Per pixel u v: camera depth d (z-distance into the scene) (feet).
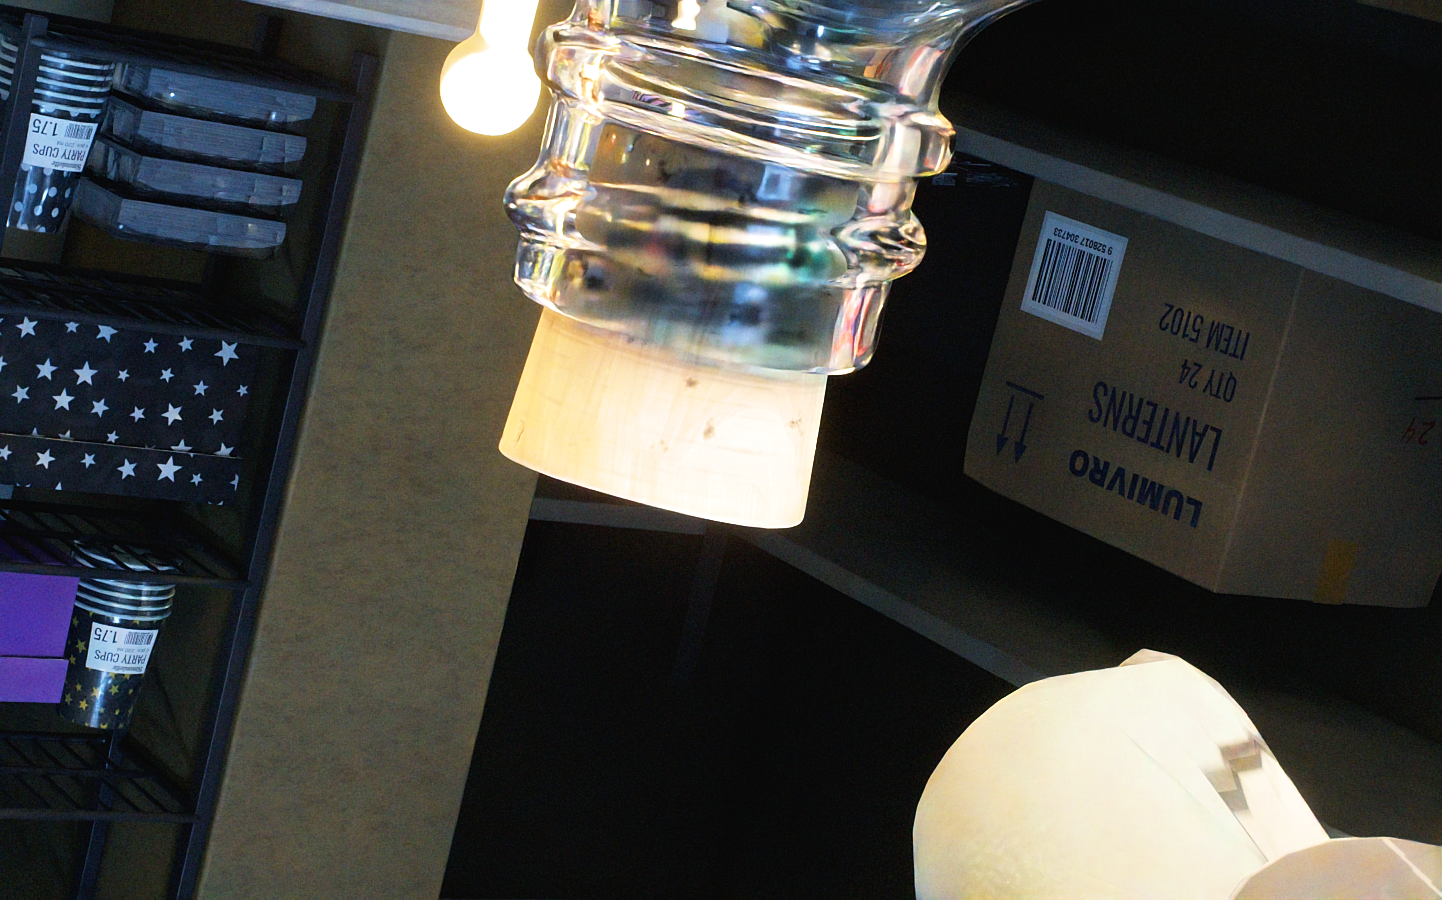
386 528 7.641
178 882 7.638
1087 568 14.400
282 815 7.705
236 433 7.460
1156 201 11.886
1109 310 12.351
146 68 7.114
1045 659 12.382
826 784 15.732
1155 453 12.093
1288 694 12.813
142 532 8.044
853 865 15.512
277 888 7.755
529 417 0.510
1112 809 0.427
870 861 15.414
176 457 7.383
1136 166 12.926
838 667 15.740
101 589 7.510
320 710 7.681
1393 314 11.926
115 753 7.999
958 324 15.256
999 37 15.208
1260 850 0.423
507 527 7.829
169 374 7.327
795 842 15.884
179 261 8.017
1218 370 11.876
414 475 7.642
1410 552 12.351
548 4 7.486
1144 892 0.418
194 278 7.945
